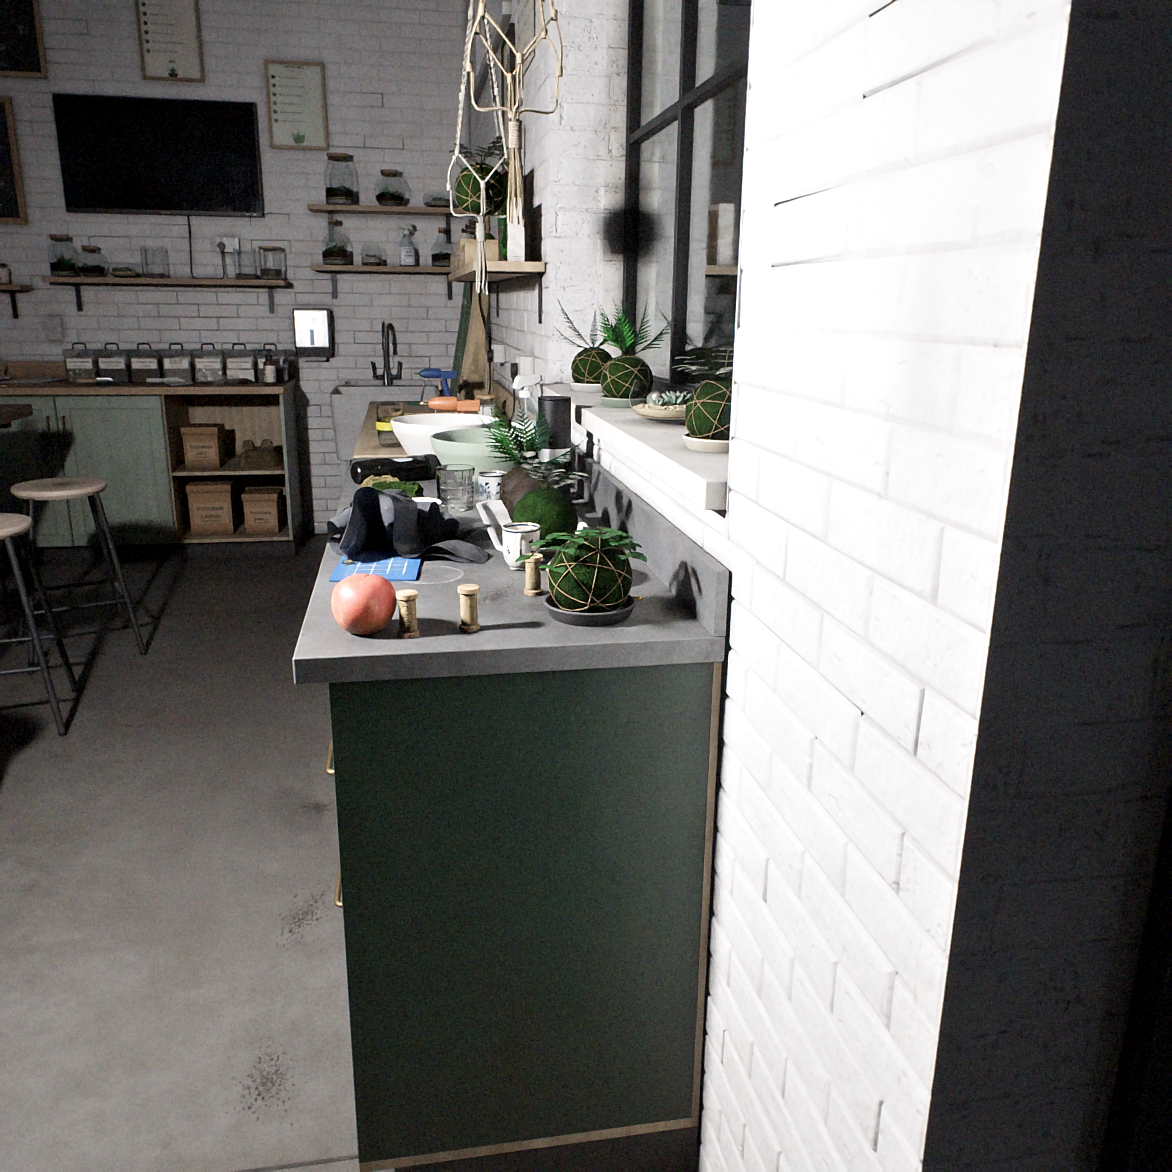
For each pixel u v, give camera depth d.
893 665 0.863
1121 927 0.807
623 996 1.427
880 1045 0.905
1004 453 0.687
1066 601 0.715
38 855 2.414
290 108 5.145
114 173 5.033
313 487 5.695
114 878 2.322
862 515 0.900
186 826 2.554
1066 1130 0.858
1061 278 0.648
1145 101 0.626
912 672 0.827
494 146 2.167
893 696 0.856
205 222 5.225
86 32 4.904
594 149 2.647
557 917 1.372
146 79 4.993
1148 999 0.809
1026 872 0.774
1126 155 0.633
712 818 1.374
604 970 1.409
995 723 0.732
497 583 1.523
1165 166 0.640
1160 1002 0.796
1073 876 0.784
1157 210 0.647
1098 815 0.772
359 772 1.262
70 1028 1.844
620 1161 1.507
